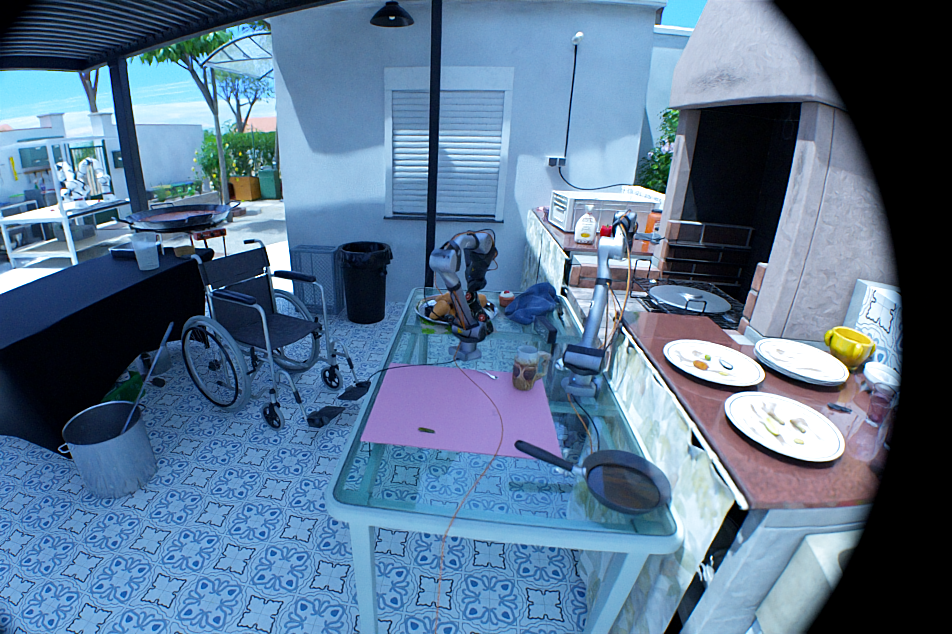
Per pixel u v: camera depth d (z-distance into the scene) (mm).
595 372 1301
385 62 3467
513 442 1123
